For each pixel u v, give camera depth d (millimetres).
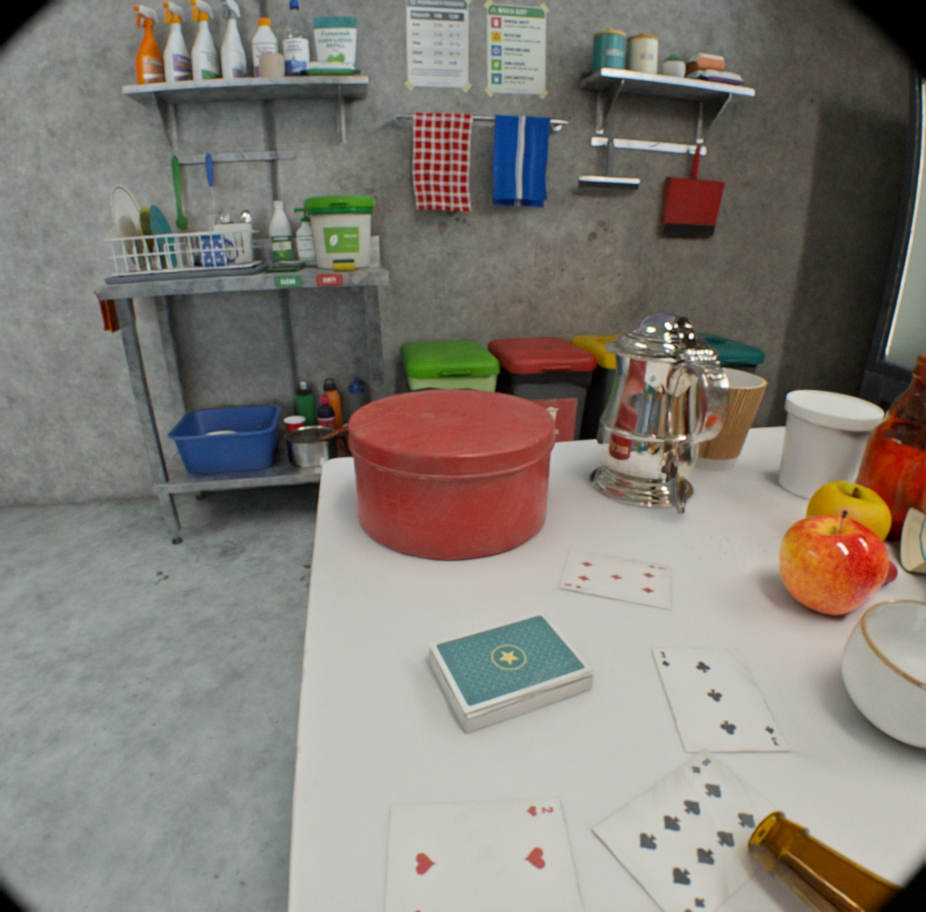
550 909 216
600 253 2127
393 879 230
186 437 1744
